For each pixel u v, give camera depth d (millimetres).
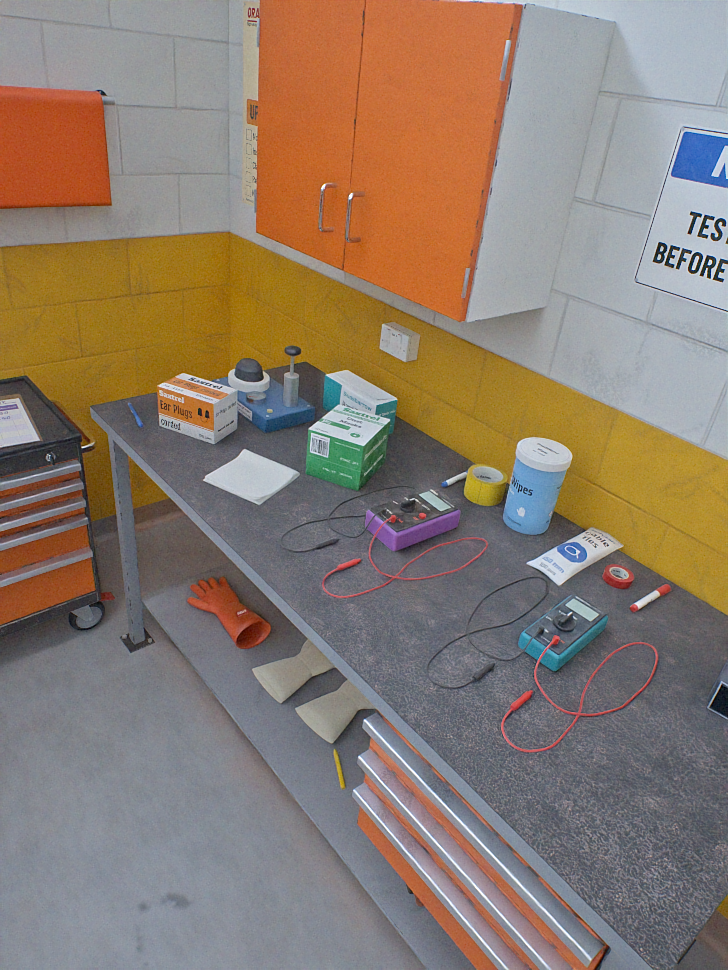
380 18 1395
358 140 1536
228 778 2015
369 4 1406
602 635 1366
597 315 1538
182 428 1865
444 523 1583
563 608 1355
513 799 1039
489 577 1485
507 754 1106
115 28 2064
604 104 1398
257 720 1965
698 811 1054
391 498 1710
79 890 1715
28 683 2227
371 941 1686
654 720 1197
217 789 1982
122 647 2396
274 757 1870
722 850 1004
